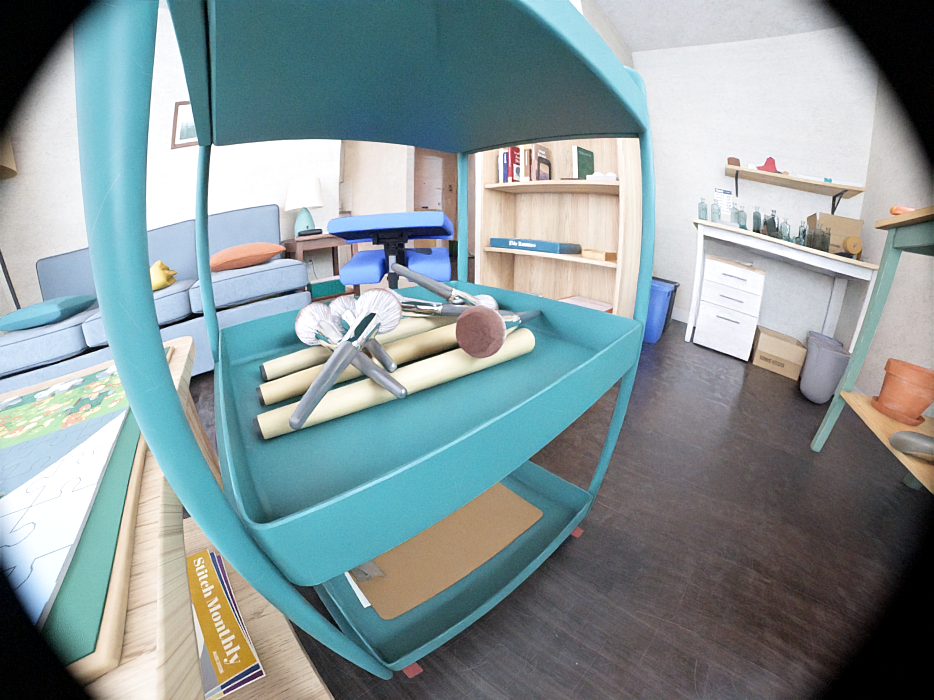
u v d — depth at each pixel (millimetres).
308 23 84
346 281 1241
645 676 190
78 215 669
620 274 1126
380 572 344
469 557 385
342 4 76
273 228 1593
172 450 54
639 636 257
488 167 1505
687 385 1044
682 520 466
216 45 73
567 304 404
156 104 770
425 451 207
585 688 199
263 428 194
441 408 260
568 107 229
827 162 694
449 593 327
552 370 329
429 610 299
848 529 232
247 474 144
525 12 90
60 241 624
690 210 1692
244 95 140
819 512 307
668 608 287
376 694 203
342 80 168
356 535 111
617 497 577
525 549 399
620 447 743
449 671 251
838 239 707
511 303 476
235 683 121
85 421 97
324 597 284
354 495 105
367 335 265
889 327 453
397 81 187
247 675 133
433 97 229
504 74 176
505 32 114
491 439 157
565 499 481
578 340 404
